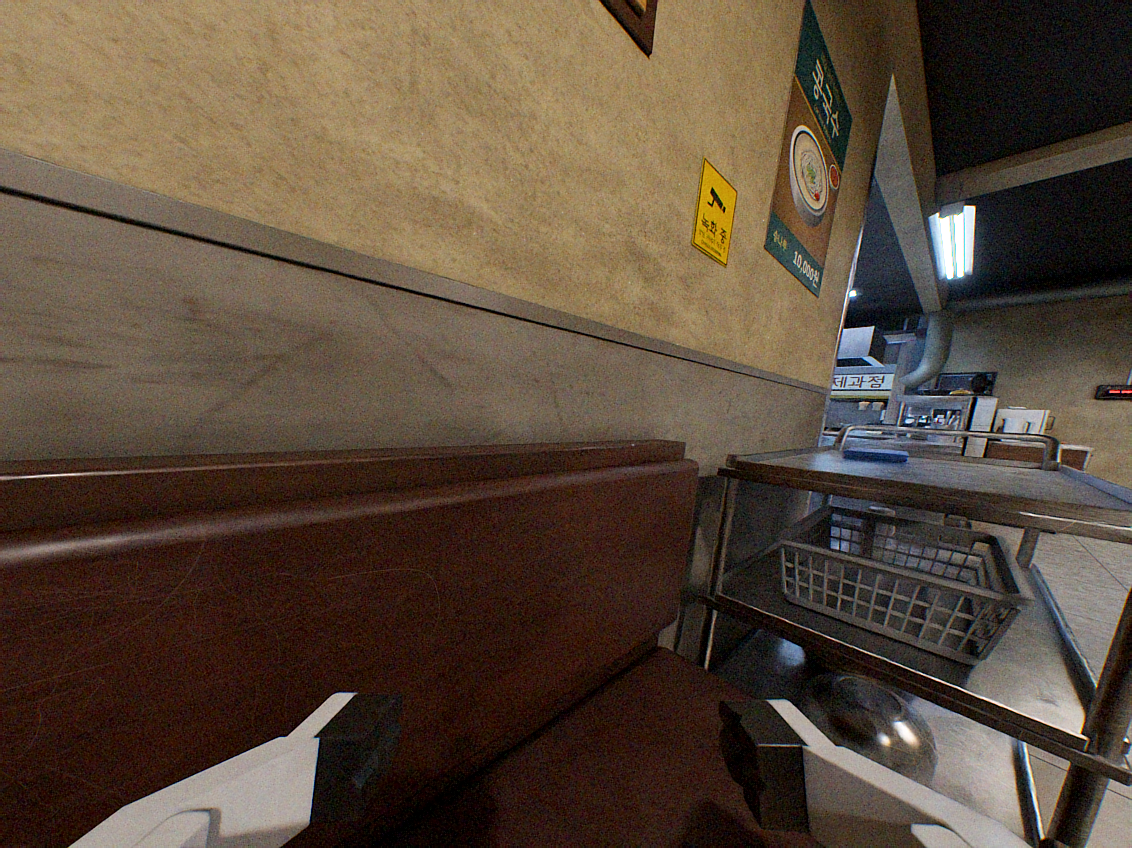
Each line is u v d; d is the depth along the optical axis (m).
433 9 0.305
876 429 1.174
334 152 0.278
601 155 0.450
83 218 0.207
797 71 0.748
